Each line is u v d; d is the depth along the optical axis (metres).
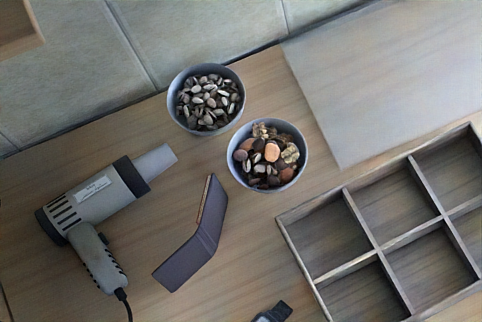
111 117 1.320
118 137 1.309
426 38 1.377
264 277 1.236
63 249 1.246
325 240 1.250
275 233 1.259
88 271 1.192
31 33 0.751
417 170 1.247
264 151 1.262
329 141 1.281
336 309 1.214
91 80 1.231
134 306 1.219
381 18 1.388
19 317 1.211
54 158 1.295
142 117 1.321
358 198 1.273
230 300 1.224
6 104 1.188
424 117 1.328
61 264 1.238
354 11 1.402
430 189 1.237
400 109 1.332
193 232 1.258
